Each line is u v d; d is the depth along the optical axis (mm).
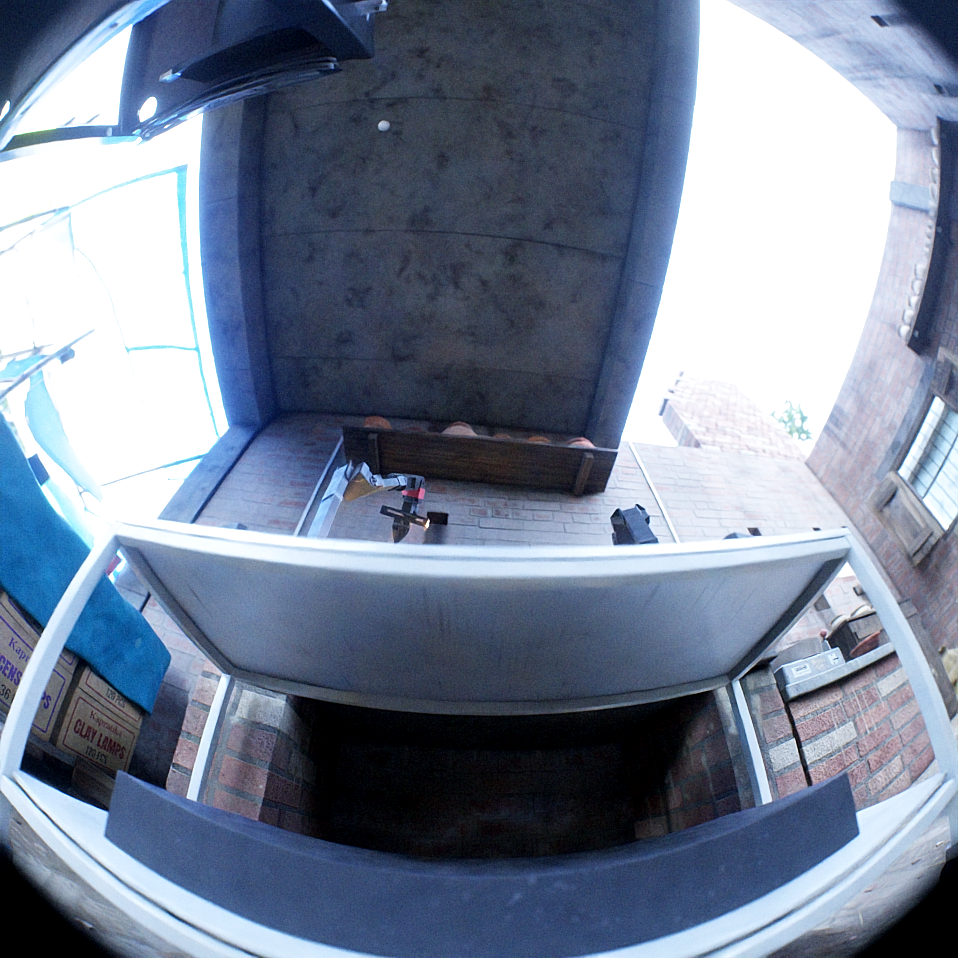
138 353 2291
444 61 1525
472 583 396
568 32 1356
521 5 1232
